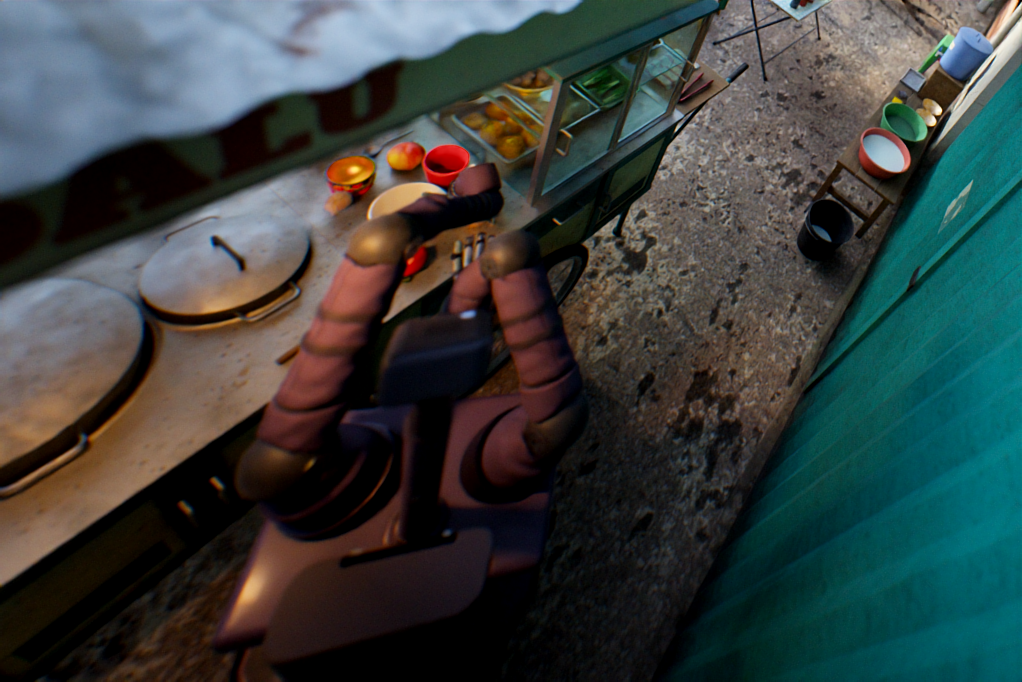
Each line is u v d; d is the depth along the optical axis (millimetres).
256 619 830
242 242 1190
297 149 506
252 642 830
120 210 410
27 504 870
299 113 485
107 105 357
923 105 3798
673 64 2427
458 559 770
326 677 788
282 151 494
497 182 1277
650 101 2147
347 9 492
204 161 440
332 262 1287
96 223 401
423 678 970
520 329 998
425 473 764
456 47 594
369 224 897
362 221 1378
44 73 352
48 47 361
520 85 1569
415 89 582
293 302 1202
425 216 974
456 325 665
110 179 391
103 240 413
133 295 1093
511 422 1058
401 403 577
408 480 771
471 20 556
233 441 1072
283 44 453
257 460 812
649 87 2260
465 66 624
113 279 1097
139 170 404
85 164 373
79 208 386
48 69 354
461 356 610
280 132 481
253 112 449
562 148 1805
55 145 337
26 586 863
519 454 1010
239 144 456
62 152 336
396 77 551
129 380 1003
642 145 1976
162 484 971
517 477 1016
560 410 1023
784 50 4190
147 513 993
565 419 1018
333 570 712
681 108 2259
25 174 325
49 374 922
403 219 927
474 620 934
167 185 427
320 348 841
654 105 2142
